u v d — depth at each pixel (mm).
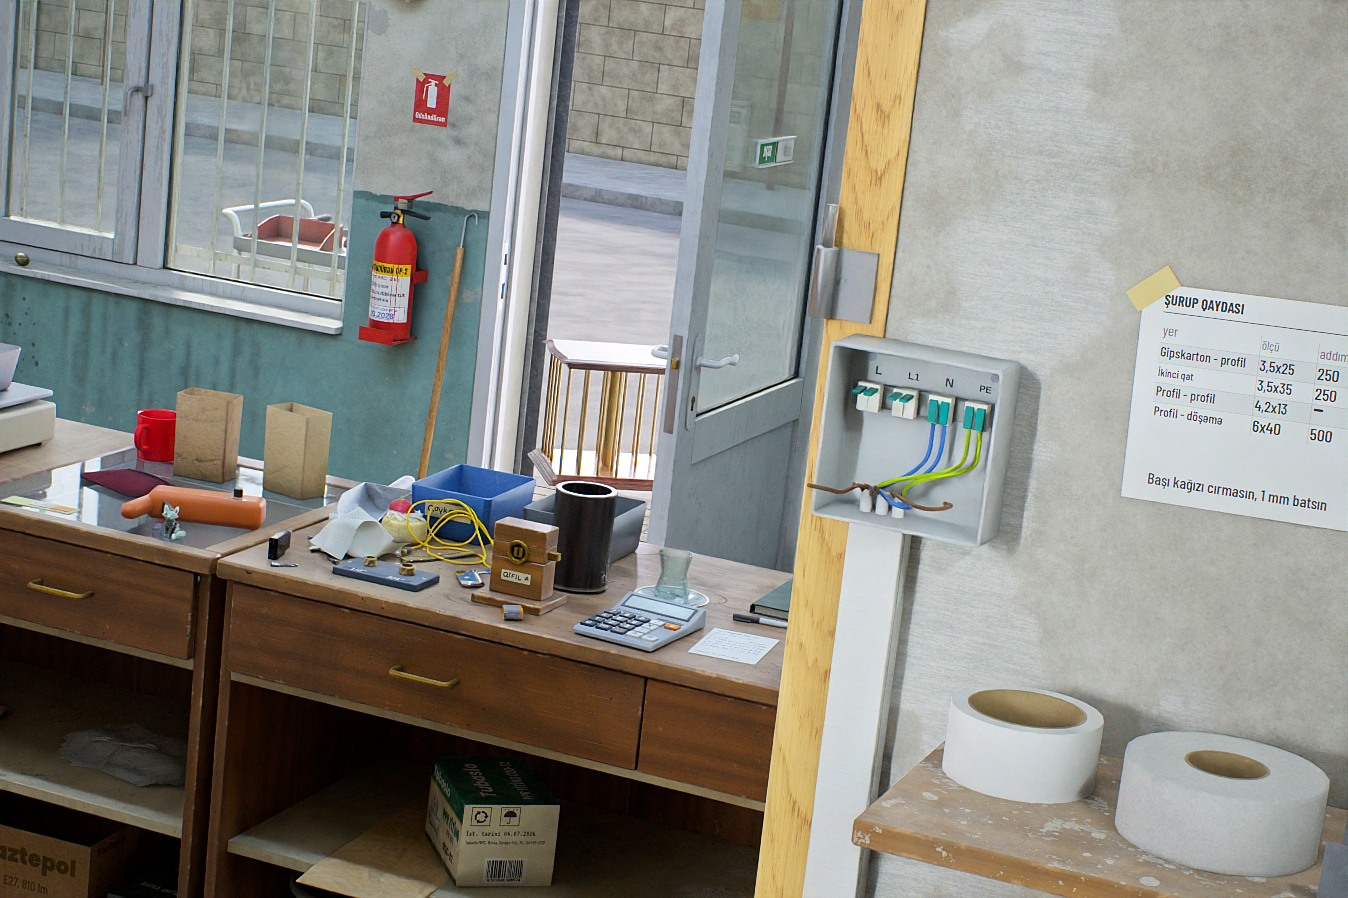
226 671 4243
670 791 4599
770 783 1951
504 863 4253
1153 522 1808
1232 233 1756
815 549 1908
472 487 4634
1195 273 1770
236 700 4274
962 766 1748
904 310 1853
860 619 1876
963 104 1813
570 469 6532
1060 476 1828
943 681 1886
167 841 4841
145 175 7328
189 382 7261
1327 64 1715
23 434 4718
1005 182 1810
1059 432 1824
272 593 4167
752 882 4397
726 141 5677
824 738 1901
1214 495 1787
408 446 7026
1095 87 1776
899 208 1844
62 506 4405
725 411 5976
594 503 4190
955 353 1829
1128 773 1683
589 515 4193
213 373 7226
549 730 4013
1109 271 1792
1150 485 1803
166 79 7253
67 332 7391
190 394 4716
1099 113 1778
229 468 4693
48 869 4619
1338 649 1773
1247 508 1780
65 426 4958
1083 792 1748
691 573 4418
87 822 4896
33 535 4332
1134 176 1775
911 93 1826
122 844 4685
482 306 6875
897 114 1832
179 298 7196
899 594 1874
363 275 6997
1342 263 1732
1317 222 1734
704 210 5632
